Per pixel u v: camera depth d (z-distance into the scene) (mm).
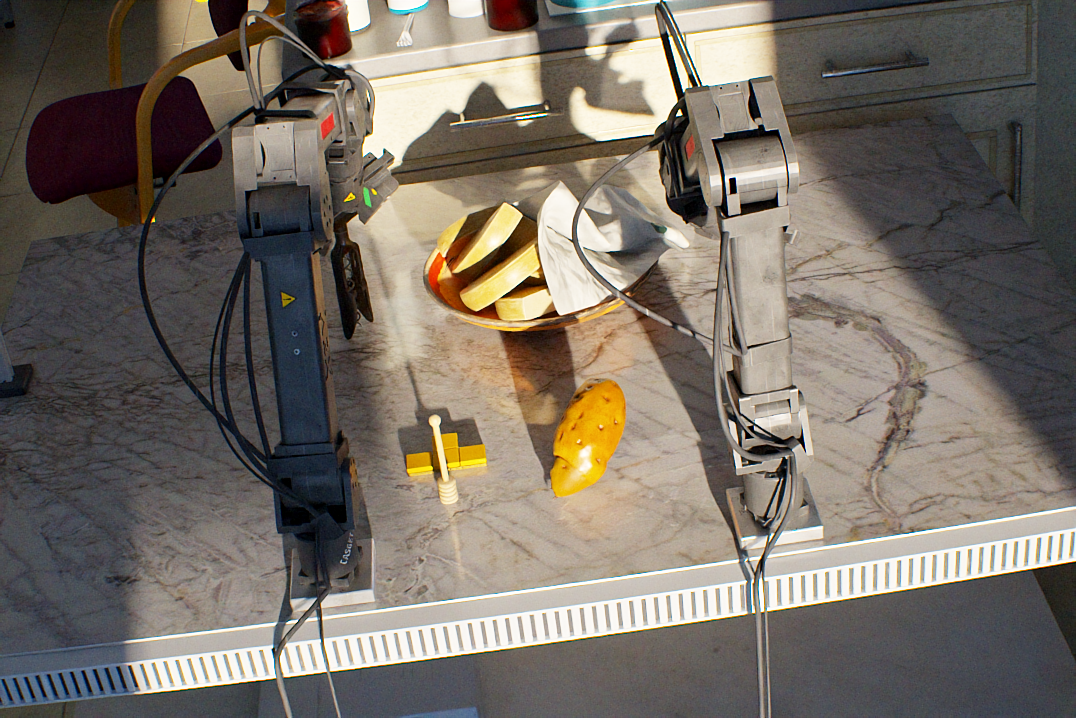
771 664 2291
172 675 1719
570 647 2368
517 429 1971
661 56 2546
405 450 1961
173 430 2050
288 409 1693
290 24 2653
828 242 2249
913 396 1934
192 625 1740
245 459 1982
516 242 2162
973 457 1825
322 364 1685
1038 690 2179
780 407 1703
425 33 2550
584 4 2554
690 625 2377
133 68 5056
